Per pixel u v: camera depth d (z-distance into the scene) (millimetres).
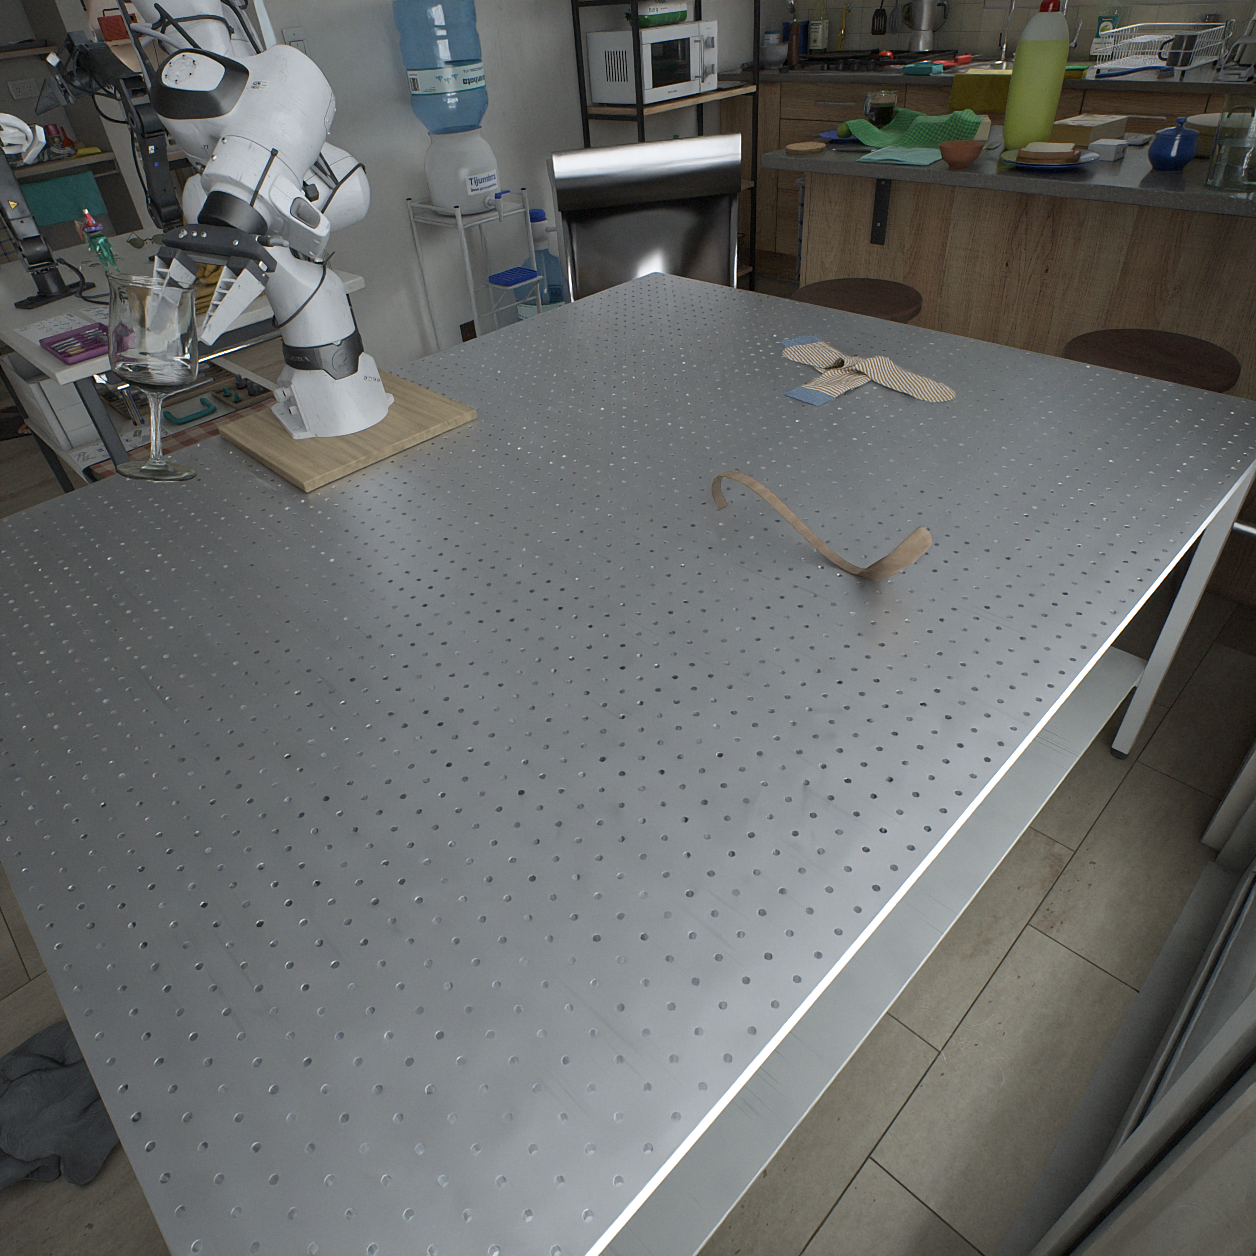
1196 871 1423
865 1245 1045
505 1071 543
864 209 2163
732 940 604
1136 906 1381
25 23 3699
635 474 1171
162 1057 566
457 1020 573
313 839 706
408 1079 543
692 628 891
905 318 1863
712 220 2262
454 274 3274
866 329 1546
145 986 609
